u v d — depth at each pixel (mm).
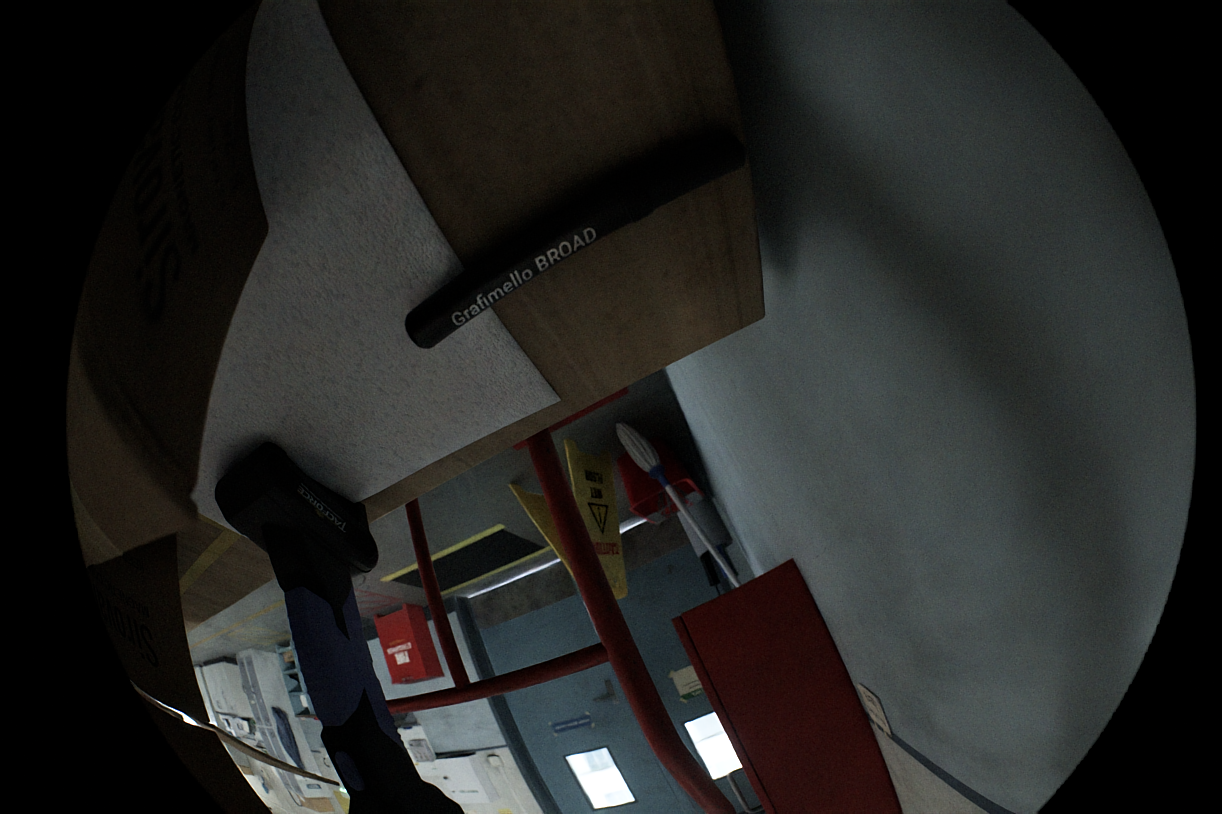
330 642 141
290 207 86
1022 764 73
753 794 2009
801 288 215
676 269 178
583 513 1753
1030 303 70
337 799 2232
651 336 208
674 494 1753
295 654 2753
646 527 2998
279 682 2844
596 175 129
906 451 181
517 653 2834
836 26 70
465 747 2436
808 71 99
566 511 388
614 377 222
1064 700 58
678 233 162
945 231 92
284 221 89
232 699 2424
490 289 131
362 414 169
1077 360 58
